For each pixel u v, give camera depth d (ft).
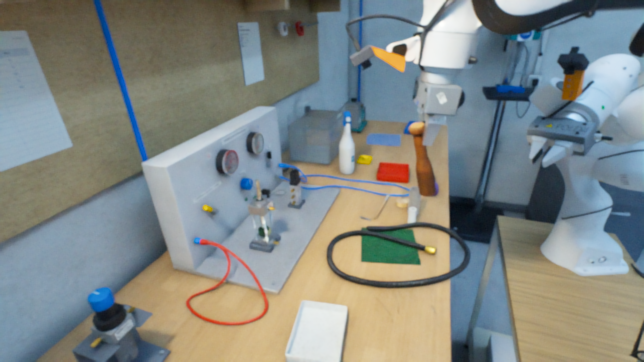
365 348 2.014
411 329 2.127
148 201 2.807
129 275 2.713
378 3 7.581
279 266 2.652
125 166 2.484
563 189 6.311
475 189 8.775
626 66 2.001
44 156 1.951
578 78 1.845
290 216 3.323
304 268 2.678
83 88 2.118
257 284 2.459
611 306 2.797
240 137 3.023
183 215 2.424
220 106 3.497
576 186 3.004
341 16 7.344
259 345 2.054
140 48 2.482
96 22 2.145
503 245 3.574
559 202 6.417
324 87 6.834
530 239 3.655
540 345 2.488
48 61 1.909
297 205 3.453
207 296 2.435
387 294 2.401
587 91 1.947
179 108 2.937
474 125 8.067
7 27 1.711
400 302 2.330
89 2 2.087
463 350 5.131
